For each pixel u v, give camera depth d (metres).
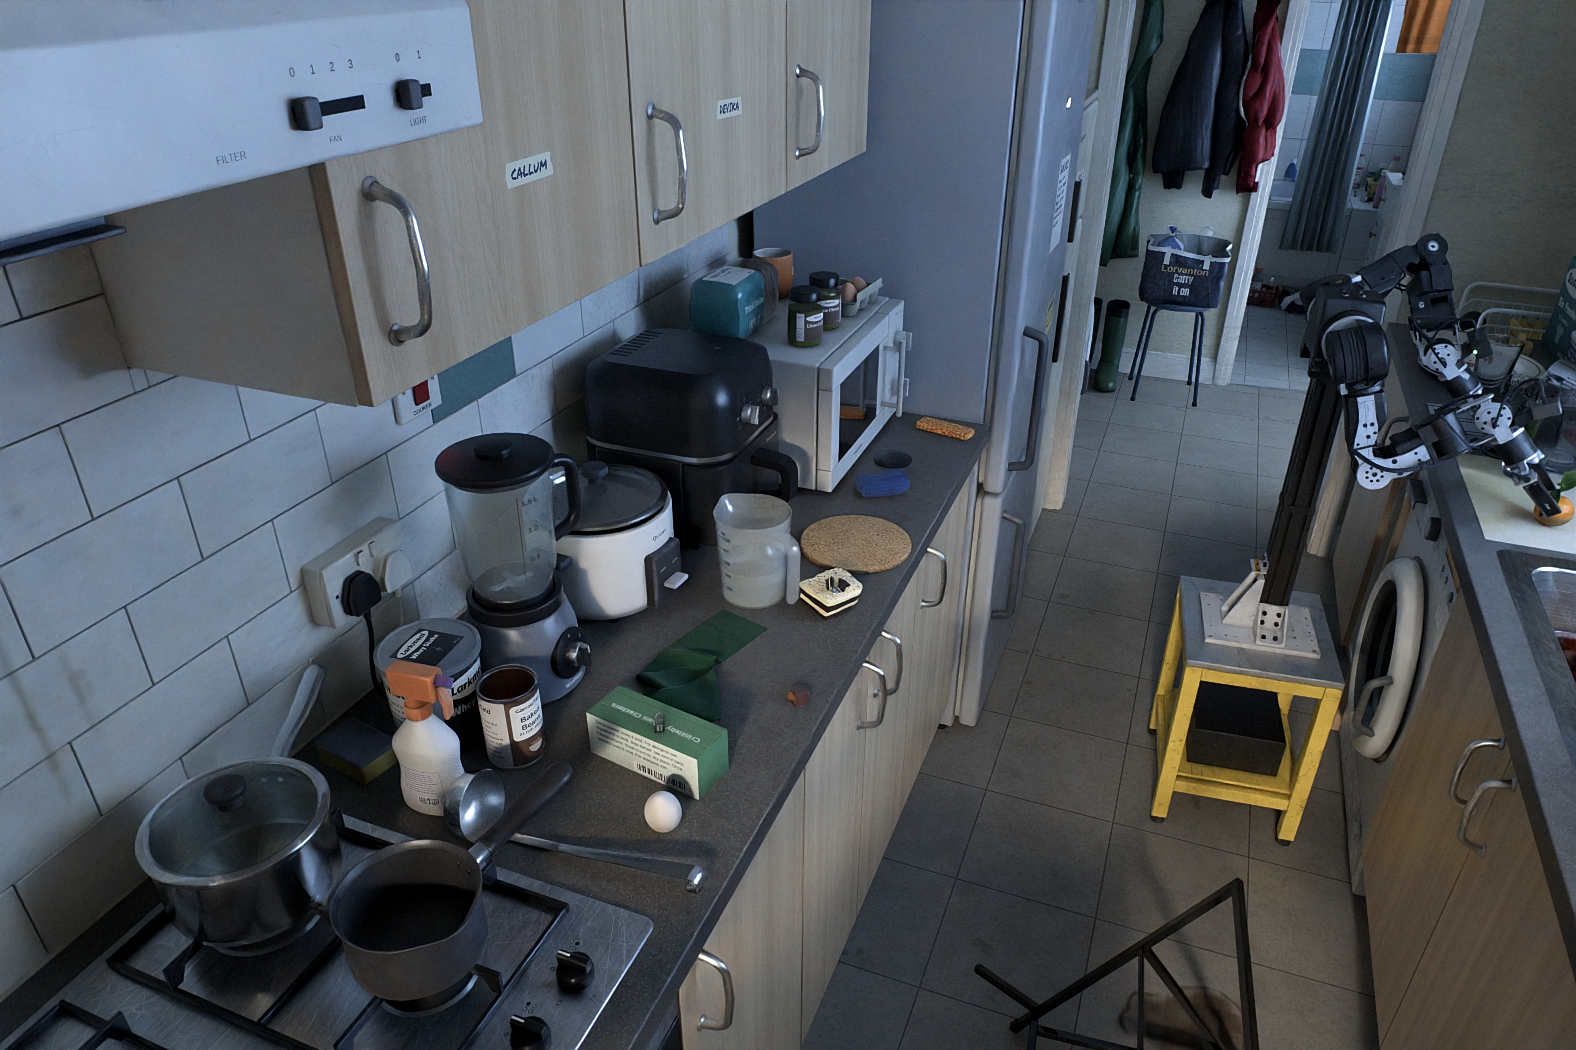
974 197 2.106
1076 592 3.388
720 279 1.894
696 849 1.212
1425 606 2.195
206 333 0.976
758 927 1.437
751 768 1.331
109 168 0.511
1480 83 2.840
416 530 1.499
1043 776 2.643
